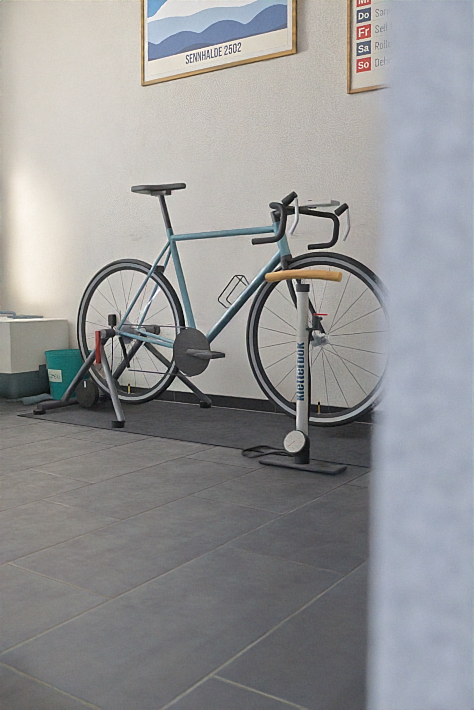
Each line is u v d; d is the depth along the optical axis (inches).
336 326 122.71
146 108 142.84
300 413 89.82
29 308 167.26
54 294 162.03
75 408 135.65
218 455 97.57
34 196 163.50
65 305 160.25
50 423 121.32
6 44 165.44
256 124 128.66
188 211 138.79
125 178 147.35
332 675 41.29
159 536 65.28
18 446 103.25
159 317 144.92
